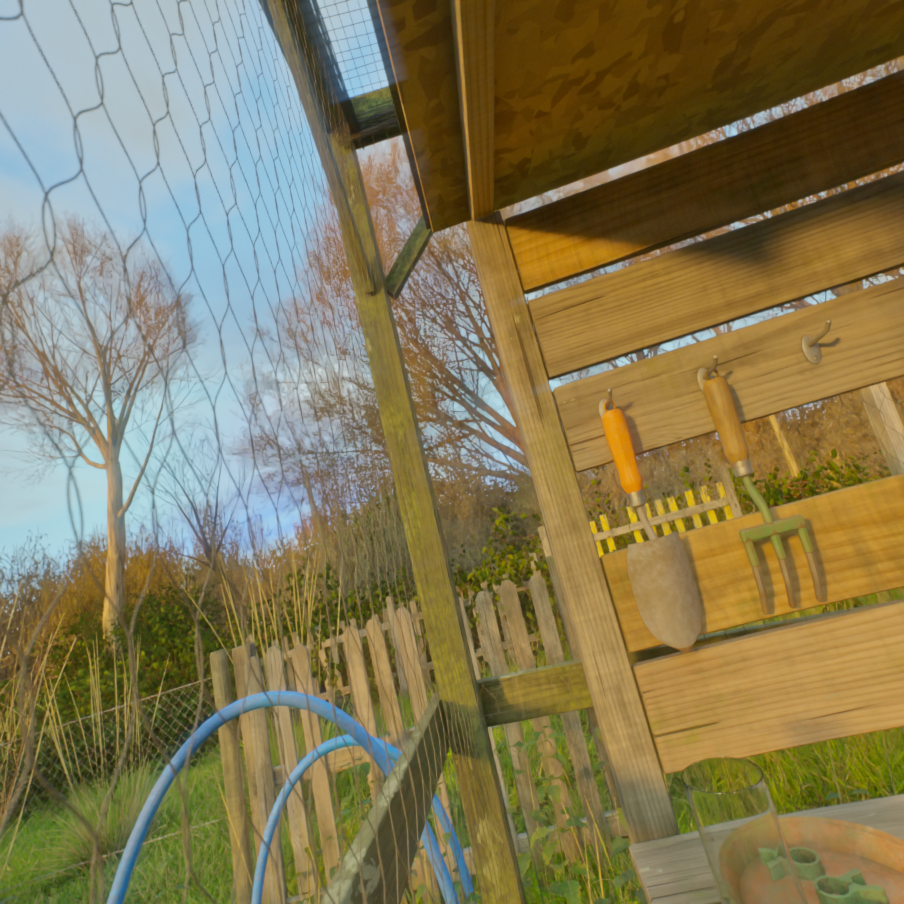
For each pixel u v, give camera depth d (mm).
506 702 897
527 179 876
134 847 1178
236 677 2171
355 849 430
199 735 1241
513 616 2045
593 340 782
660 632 678
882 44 829
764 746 659
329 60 897
